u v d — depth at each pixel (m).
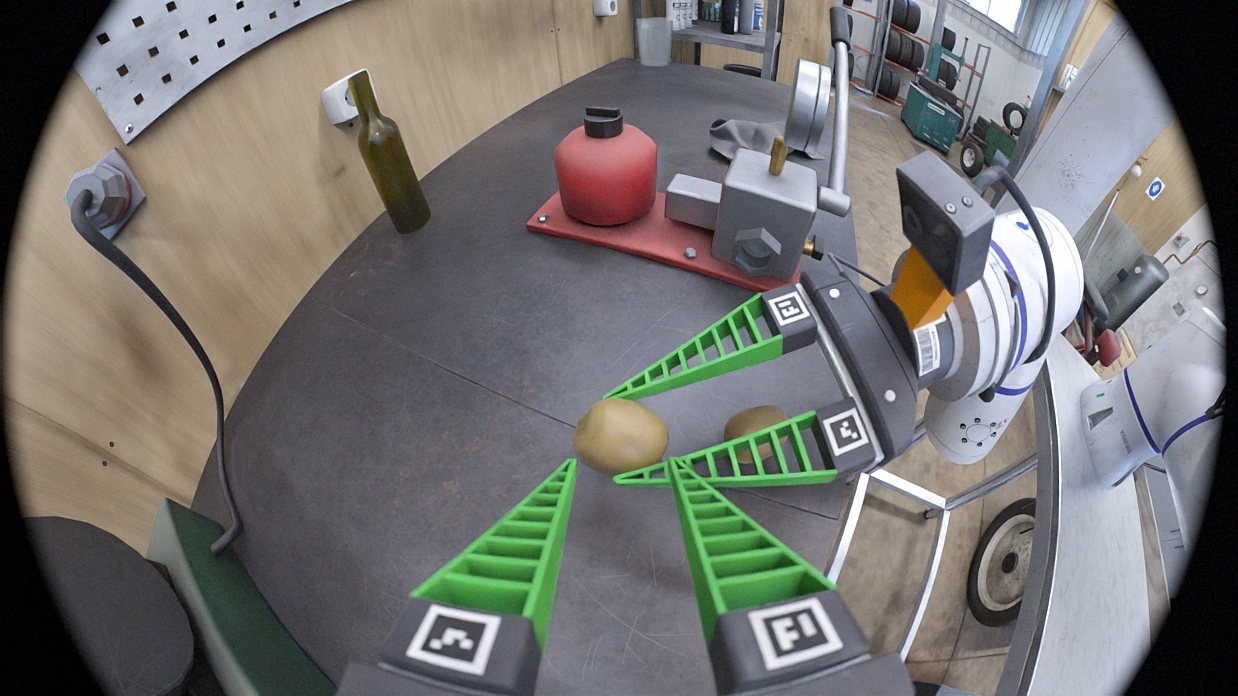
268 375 0.343
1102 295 1.013
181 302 0.206
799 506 0.251
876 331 0.159
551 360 0.335
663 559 0.239
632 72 0.863
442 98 0.512
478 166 0.557
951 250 0.088
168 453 0.194
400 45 0.366
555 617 0.217
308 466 0.278
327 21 0.222
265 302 0.353
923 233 0.105
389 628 0.201
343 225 0.449
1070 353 0.267
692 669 0.189
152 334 0.164
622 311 0.362
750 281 0.363
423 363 0.340
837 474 0.143
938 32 1.922
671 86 0.770
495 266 0.408
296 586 0.206
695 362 0.327
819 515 0.245
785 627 0.061
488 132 0.646
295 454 0.285
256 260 0.317
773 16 0.739
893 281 0.192
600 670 0.193
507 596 0.083
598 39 0.839
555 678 0.189
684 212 0.375
